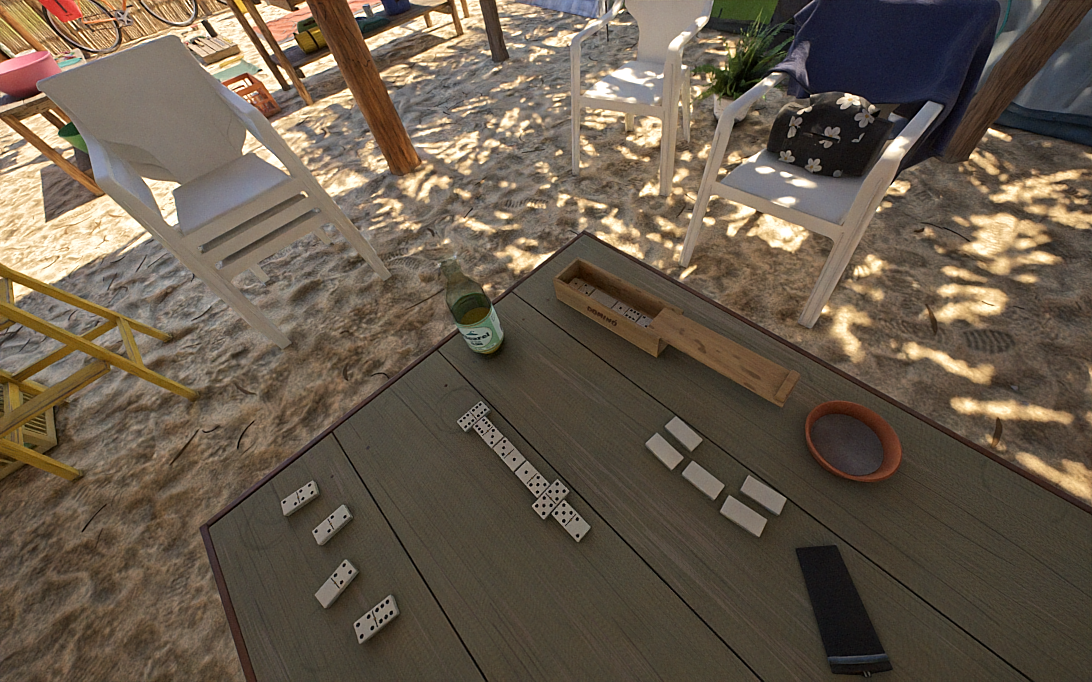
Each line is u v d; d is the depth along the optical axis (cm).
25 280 141.7
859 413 50.3
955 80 110.4
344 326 179.2
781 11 253.8
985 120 168.8
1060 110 183.1
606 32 346.6
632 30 340.9
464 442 57.5
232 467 145.2
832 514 46.1
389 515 52.8
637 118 252.7
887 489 46.8
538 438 56.3
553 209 209.2
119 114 141.3
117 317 168.7
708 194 142.2
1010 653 37.5
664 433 54.3
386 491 54.8
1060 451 112.6
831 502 46.8
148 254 236.3
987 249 157.0
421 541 50.4
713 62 284.3
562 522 48.6
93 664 113.5
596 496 50.7
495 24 311.1
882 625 39.8
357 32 193.2
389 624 45.6
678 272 171.2
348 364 165.9
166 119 149.1
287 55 341.4
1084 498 105.1
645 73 196.0
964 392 125.5
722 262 171.4
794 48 132.3
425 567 48.6
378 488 55.2
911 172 187.4
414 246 206.5
